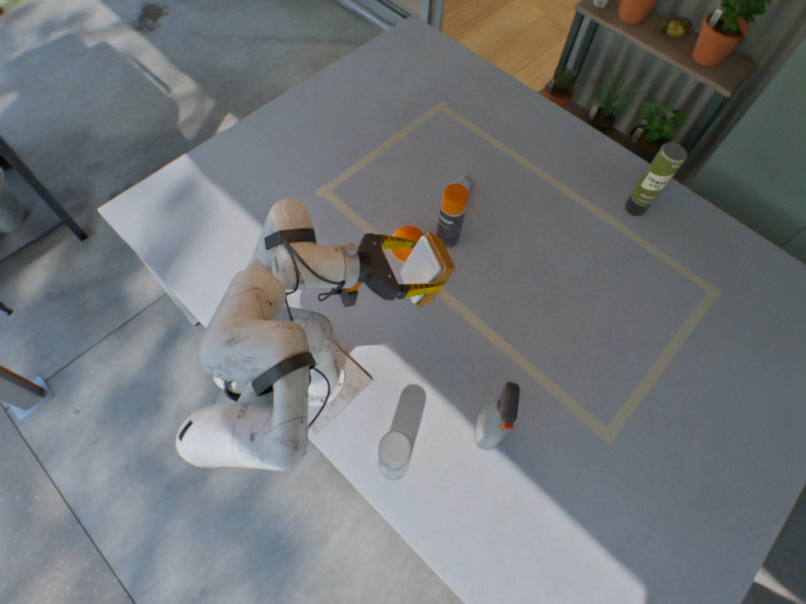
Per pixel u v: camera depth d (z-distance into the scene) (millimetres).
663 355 1275
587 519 1088
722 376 1255
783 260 1427
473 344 1269
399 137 1586
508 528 1074
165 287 1782
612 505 1103
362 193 1477
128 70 2775
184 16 3011
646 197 1400
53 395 1916
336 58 2883
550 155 1577
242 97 2707
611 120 1955
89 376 1963
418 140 1584
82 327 2057
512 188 1509
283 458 639
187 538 1714
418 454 1139
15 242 2047
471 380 1225
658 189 1367
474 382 1223
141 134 2558
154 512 1747
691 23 1829
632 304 1341
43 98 2652
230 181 1479
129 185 2404
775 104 1410
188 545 1704
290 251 794
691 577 1042
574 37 1941
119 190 2388
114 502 1756
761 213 1642
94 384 1949
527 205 1481
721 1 1709
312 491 1801
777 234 1647
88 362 1989
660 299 1351
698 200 1517
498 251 1402
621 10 1796
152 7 3042
